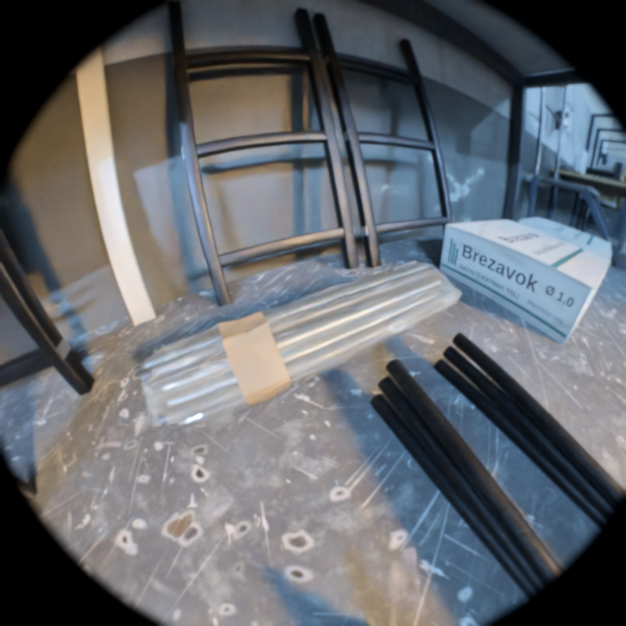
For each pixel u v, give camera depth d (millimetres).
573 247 328
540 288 268
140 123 286
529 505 108
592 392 169
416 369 257
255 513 140
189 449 186
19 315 143
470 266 394
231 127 380
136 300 370
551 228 473
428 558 100
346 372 265
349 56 367
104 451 166
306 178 515
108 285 412
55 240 295
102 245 366
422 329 316
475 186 770
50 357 185
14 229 227
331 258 566
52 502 103
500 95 574
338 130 477
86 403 219
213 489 155
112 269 402
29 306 151
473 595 70
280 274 510
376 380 251
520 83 512
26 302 147
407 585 86
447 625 59
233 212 484
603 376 180
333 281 459
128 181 336
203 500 145
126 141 291
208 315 392
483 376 197
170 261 468
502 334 287
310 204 555
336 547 117
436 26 329
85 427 187
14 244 237
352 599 83
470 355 212
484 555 90
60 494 112
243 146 334
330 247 643
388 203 648
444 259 453
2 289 121
